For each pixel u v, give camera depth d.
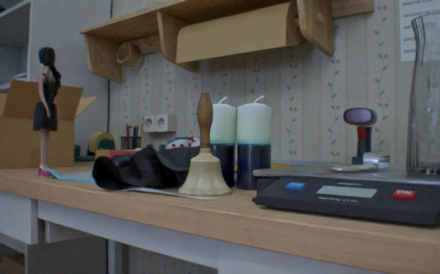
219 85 1.378
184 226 0.491
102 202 0.601
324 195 0.437
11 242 1.608
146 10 1.294
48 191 0.709
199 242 0.535
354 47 1.078
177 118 1.503
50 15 1.552
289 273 0.431
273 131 1.236
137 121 1.651
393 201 0.390
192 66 1.395
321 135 1.134
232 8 1.245
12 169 1.009
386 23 1.024
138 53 1.594
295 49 1.194
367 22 1.056
